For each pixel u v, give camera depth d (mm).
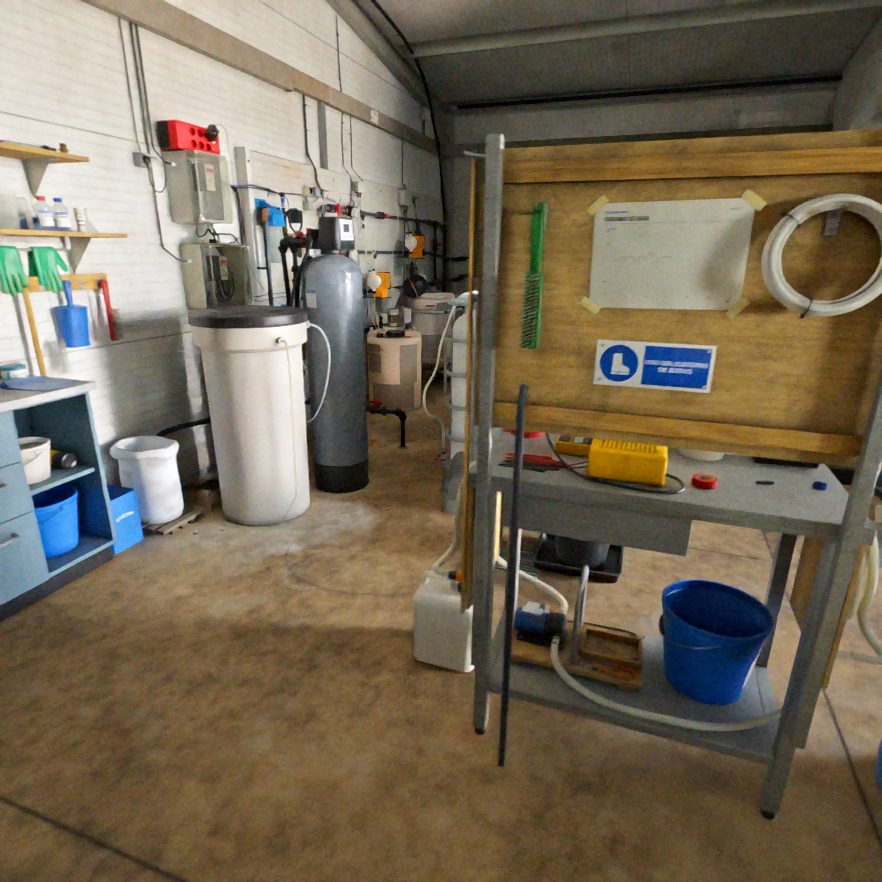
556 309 1268
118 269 2932
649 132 6132
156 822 1453
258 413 2826
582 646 1730
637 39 5070
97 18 2676
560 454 1577
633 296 1205
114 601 2364
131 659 2031
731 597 1699
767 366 1159
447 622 1936
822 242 1067
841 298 1044
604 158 1135
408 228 5958
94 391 2883
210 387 2841
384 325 5611
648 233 1161
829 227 1055
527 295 1226
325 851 1387
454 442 3089
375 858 1372
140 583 2493
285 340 2774
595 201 1176
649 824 1460
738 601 1685
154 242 3122
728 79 5705
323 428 3324
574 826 1453
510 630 1476
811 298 1048
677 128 6035
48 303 2612
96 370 2880
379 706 1831
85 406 2427
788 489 1355
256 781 1568
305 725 1755
